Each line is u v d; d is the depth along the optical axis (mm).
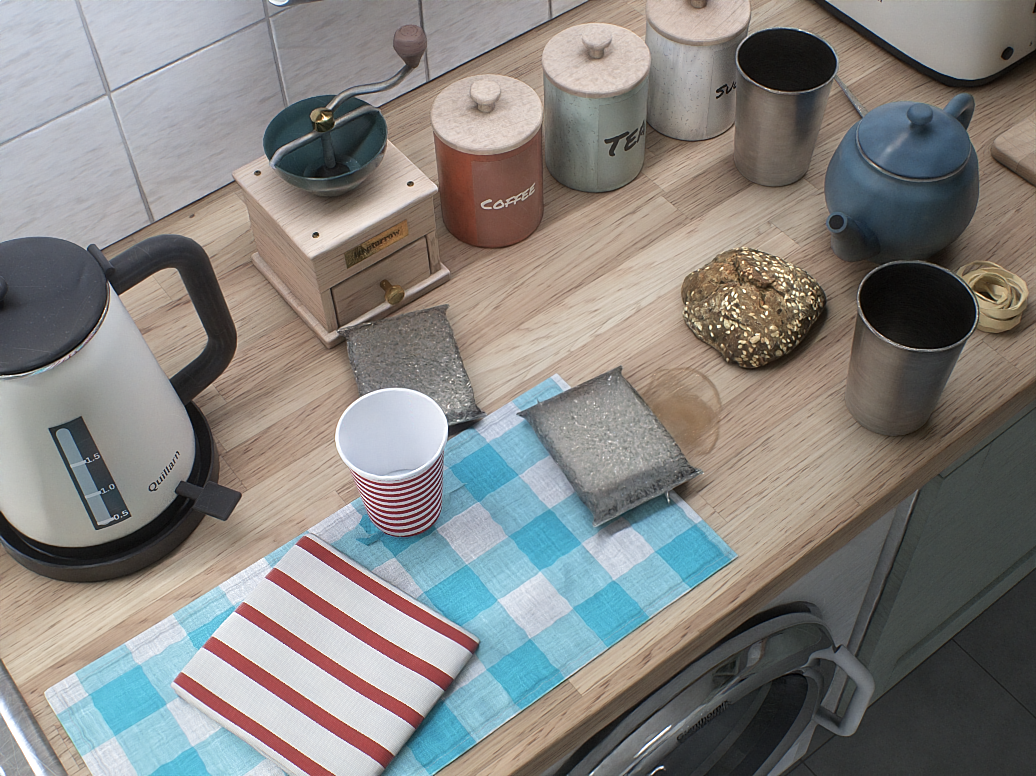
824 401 1087
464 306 1159
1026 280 1159
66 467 922
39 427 892
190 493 1003
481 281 1176
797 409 1083
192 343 1143
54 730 935
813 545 1008
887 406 1031
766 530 1017
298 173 1089
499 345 1132
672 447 1037
